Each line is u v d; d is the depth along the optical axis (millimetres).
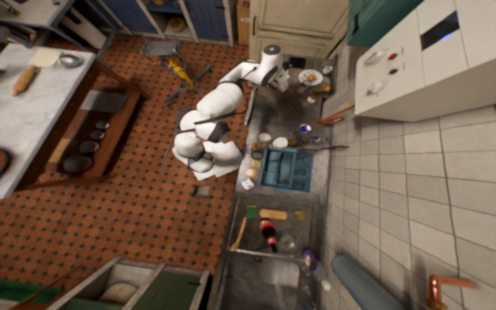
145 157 1864
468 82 275
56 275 1531
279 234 847
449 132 403
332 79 1119
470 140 361
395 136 551
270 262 1068
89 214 1685
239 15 1849
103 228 1649
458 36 266
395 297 439
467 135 368
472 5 257
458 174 368
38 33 2110
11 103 1121
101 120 1782
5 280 1515
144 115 2016
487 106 347
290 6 968
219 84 481
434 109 391
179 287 1315
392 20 434
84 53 1251
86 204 1713
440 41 293
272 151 996
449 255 353
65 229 1643
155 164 1842
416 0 379
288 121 1062
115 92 1885
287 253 800
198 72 2210
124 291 1340
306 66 1190
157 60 2260
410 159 483
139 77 2176
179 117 471
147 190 1760
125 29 2276
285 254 786
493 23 227
